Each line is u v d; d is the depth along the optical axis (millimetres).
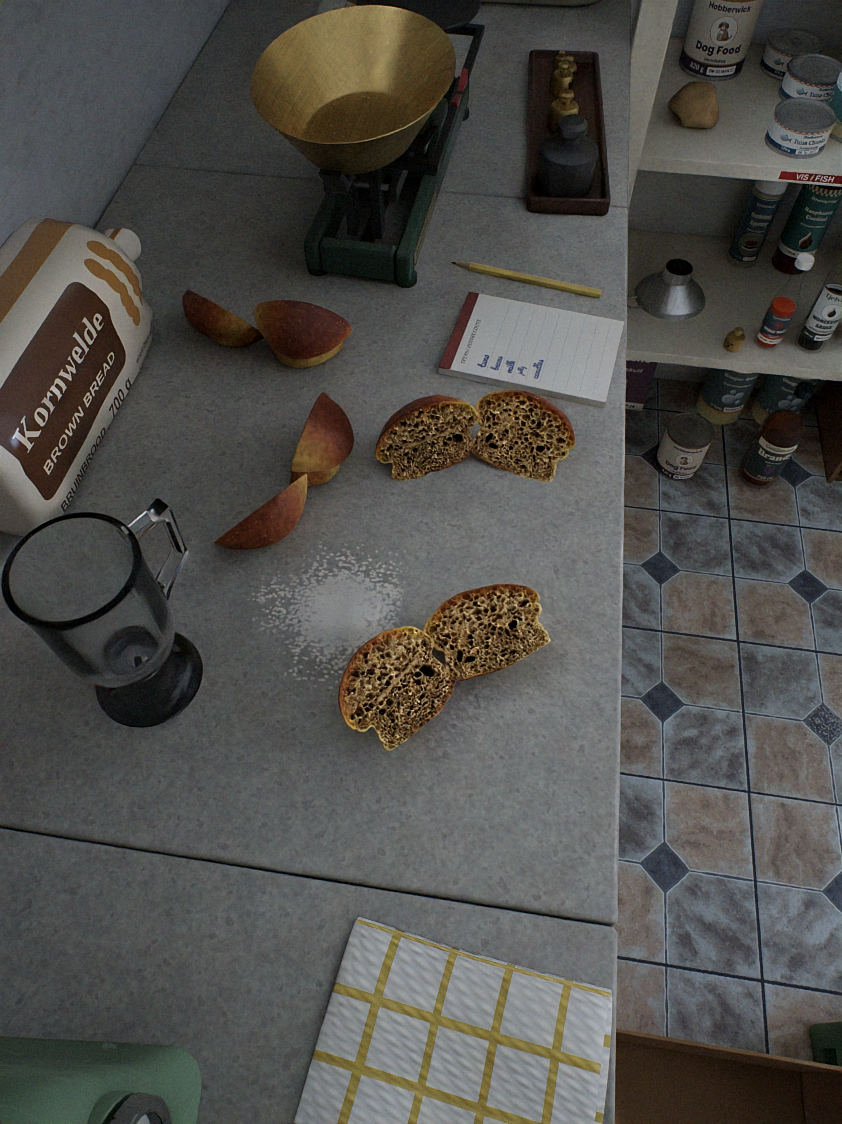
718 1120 1139
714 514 1721
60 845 486
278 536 569
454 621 545
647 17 980
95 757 516
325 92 700
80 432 606
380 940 449
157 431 667
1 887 473
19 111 683
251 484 636
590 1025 423
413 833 489
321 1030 426
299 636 563
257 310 670
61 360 574
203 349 719
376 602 576
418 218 759
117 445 658
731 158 1125
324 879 480
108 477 640
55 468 582
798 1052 1188
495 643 528
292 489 567
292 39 672
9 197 684
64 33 732
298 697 538
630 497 1746
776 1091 1157
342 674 547
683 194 1542
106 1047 414
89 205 810
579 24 1048
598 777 508
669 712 1477
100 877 476
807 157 1122
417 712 501
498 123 920
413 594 581
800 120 1108
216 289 764
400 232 811
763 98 1211
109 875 476
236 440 661
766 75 1247
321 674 547
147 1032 433
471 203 837
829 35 1281
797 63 1192
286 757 515
